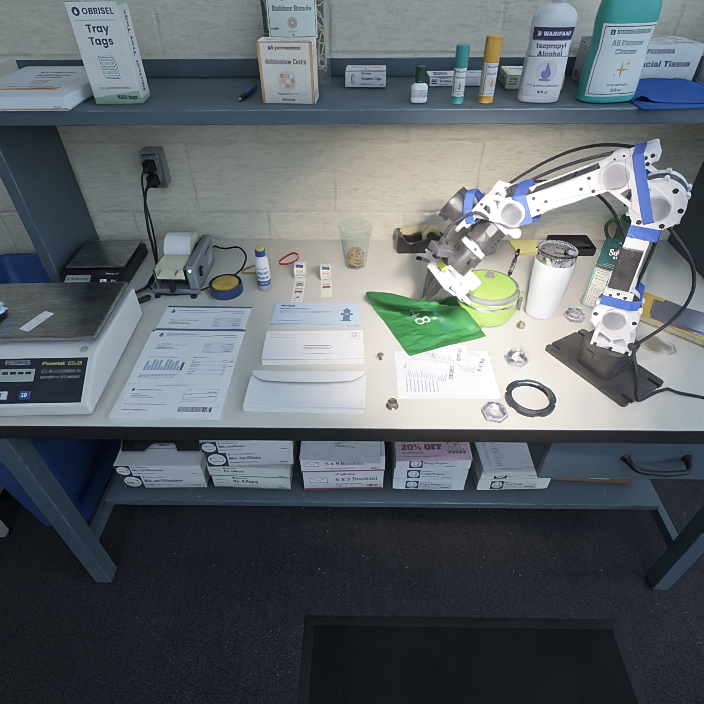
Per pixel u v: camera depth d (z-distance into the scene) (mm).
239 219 1483
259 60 984
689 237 1389
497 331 1166
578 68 1146
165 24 1161
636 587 1496
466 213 982
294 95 1021
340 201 1440
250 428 949
